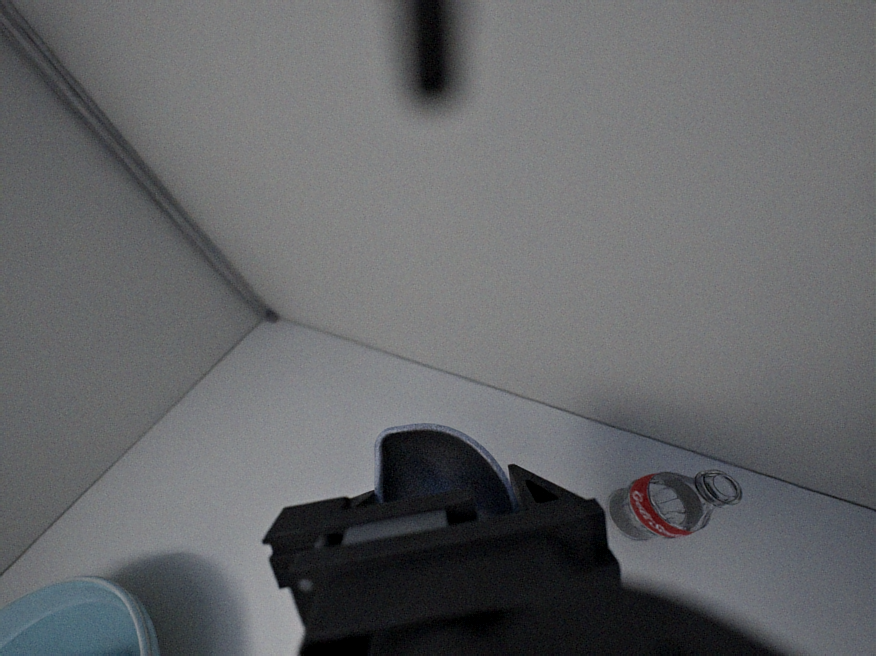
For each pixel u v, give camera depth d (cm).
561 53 14.5
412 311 38.7
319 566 9.3
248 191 34.0
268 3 18.2
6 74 28.8
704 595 27.7
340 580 9.1
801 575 27.5
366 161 24.2
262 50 20.7
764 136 13.6
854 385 20.8
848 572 27.2
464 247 26.7
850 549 28.2
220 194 36.9
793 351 20.9
